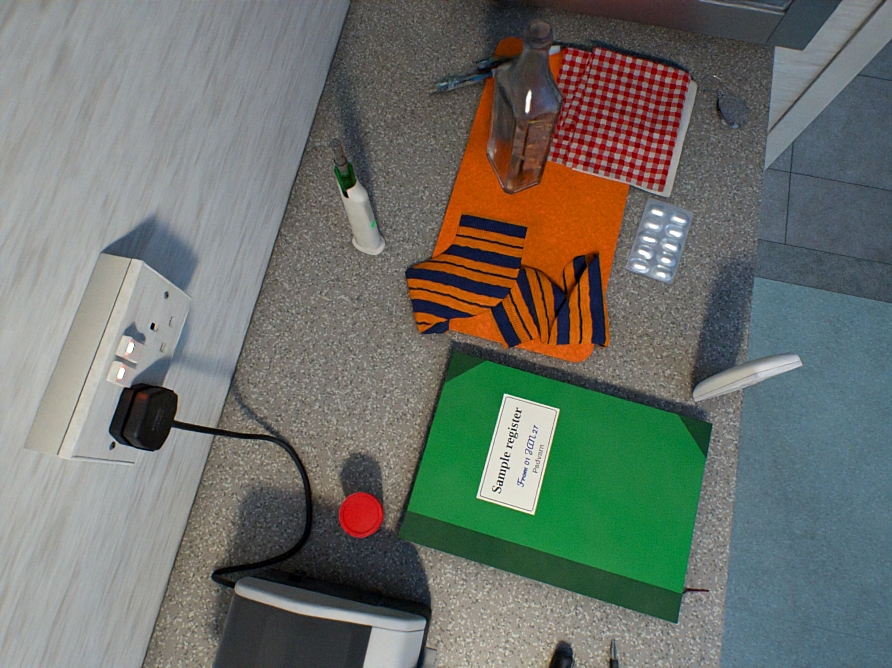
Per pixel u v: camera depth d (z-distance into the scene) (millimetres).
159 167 481
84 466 464
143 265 429
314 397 697
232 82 568
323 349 712
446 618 635
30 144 351
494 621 634
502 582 644
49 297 391
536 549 632
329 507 665
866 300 1677
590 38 824
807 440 1578
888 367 1628
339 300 728
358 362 708
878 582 1487
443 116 794
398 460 678
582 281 710
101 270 427
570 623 633
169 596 642
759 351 1641
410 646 542
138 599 594
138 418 429
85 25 374
